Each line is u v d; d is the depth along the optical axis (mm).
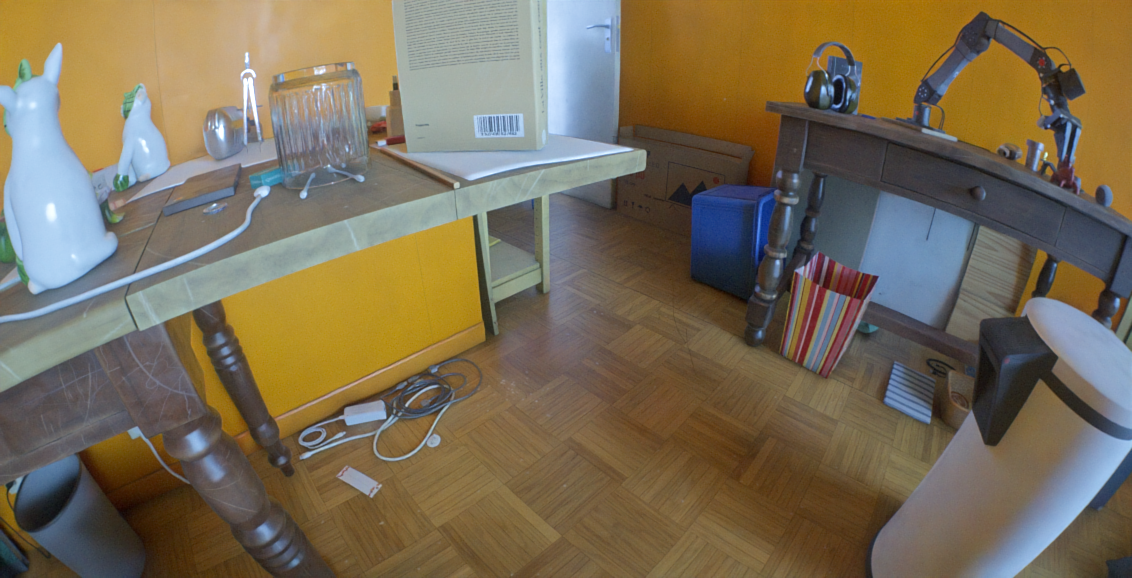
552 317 1467
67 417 170
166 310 162
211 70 580
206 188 298
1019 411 312
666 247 1993
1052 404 255
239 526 304
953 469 430
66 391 169
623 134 2267
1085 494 185
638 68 2156
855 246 1477
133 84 472
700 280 1656
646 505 804
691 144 2061
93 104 421
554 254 1927
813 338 1119
